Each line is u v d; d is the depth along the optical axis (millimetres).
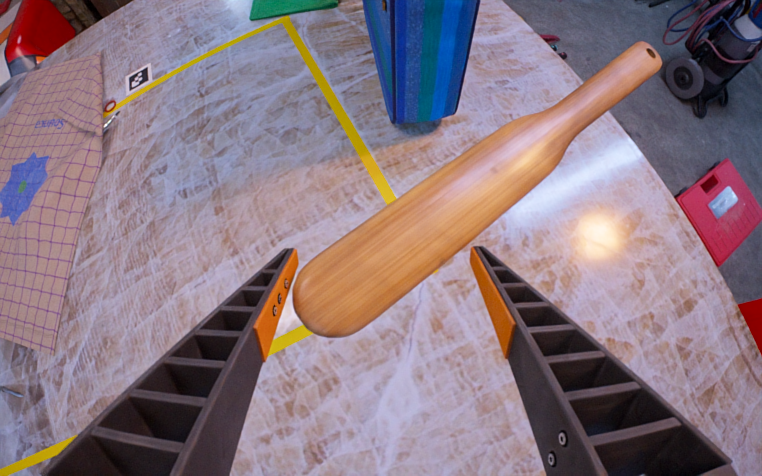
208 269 381
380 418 331
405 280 125
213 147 432
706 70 1218
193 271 381
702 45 1168
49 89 495
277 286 112
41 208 387
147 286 376
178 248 390
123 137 446
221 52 489
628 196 399
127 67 495
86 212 410
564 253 378
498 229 389
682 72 1316
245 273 379
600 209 394
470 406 332
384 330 358
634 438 55
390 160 418
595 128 430
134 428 64
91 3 926
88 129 429
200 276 379
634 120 1359
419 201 133
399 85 335
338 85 457
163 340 356
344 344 354
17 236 392
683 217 389
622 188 402
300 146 427
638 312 354
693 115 1376
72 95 480
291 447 322
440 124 433
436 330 357
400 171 413
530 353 82
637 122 1356
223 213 402
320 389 340
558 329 88
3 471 291
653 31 1562
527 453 314
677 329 345
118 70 495
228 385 72
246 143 432
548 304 99
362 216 397
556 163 151
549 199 399
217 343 87
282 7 507
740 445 294
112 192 418
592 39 1518
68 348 351
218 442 64
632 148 421
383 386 340
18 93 504
